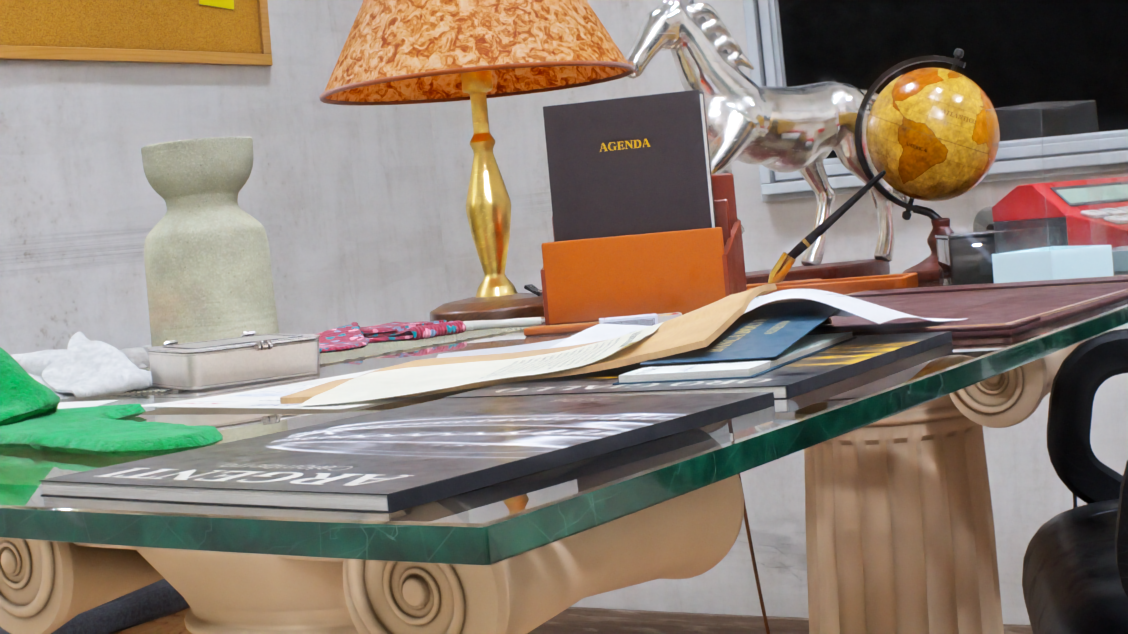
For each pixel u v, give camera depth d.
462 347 3.600
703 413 0.772
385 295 3.438
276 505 0.638
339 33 3.356
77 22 2.773
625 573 1.081
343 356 1.498
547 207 3.449
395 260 3.470
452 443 0.735
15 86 2.671
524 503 1.002
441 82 2.019
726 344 1.001
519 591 0.948
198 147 1.470
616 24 3.321
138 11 2.891
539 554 0.978
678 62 2.010
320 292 3.273
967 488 1.931
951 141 1.857
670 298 1.542
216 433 0.871
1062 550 1.449
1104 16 2.774
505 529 0.570
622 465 1.109
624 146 1.558
